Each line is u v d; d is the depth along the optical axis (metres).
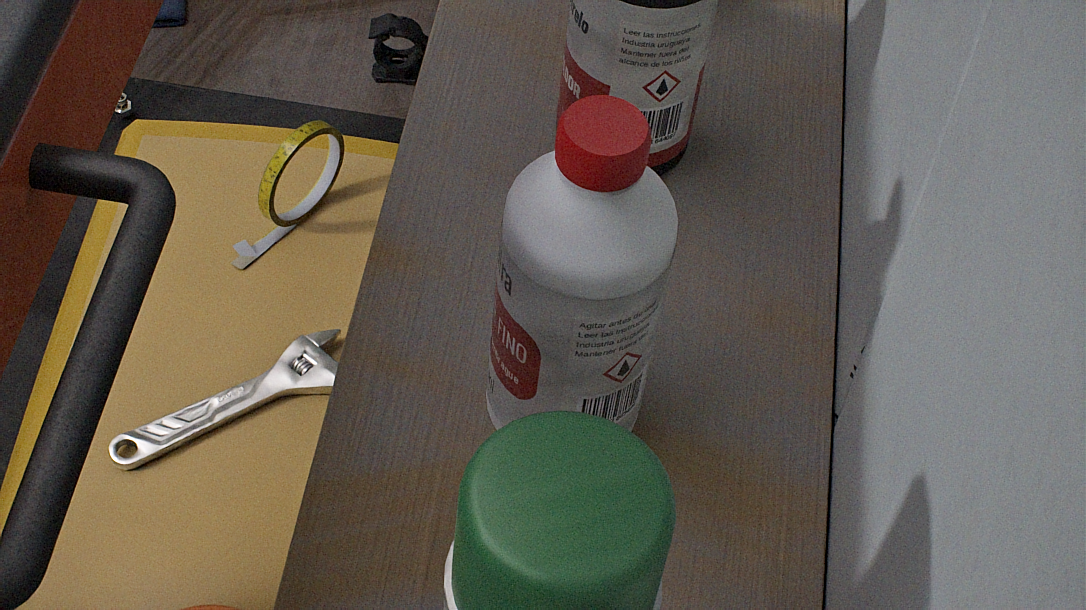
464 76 0.843
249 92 1.492
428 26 1.566
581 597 0.440
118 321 0.509
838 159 0.829
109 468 1.194
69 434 0.481
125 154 1.400
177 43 1.526
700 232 0.790
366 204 1.374
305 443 1.220
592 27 0.739
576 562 0.443
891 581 0.554
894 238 0.657
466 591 0.468
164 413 1.226
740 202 0.804
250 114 1.467
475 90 0.837
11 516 0.463
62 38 0.560
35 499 0.465
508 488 0.456
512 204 0.618
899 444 0.581
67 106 0.576
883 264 0.673
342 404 0.711
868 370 0.669
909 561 0.532
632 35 0.730
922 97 0.642
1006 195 0.481
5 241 0.536
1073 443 0.377
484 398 0.720
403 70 1.501
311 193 1.361
